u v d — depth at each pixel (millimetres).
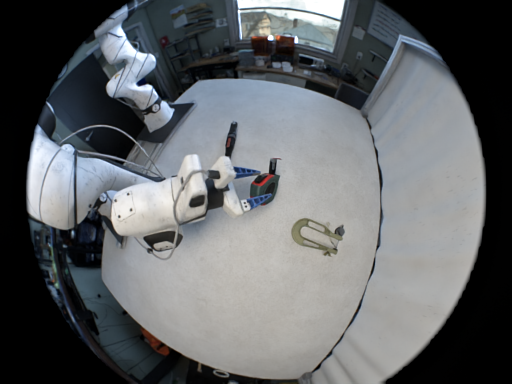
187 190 155
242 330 277
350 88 543
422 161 188
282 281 339
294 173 449
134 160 504
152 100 371
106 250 348
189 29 675
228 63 1028
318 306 298
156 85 1791
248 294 327
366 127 540
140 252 363
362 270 324
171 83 1698
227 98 610
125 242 369
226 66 1073
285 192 428
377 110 454
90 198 80
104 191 134
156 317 267
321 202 413
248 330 277
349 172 446
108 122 852
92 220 794
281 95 607
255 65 1034
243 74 1121
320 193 423
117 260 339
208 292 328
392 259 243
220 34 851
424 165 177
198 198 161
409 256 174
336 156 470
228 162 182
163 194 165
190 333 258
